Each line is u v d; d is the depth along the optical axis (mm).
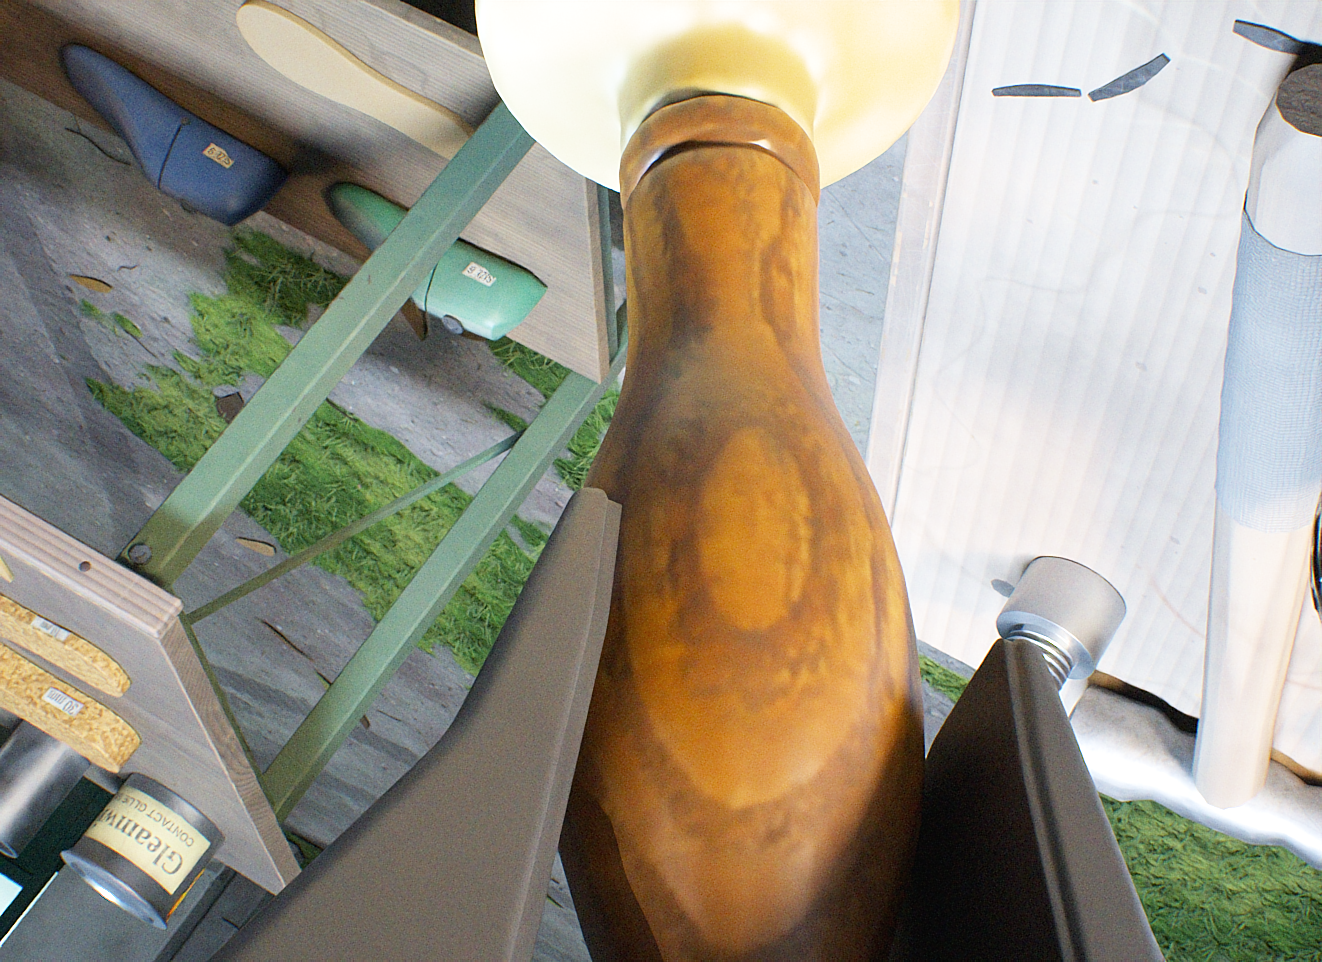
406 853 105
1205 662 559
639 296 169
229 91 2008
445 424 2927
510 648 121
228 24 1908
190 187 2041
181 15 1943
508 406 2769
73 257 3204
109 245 3089
